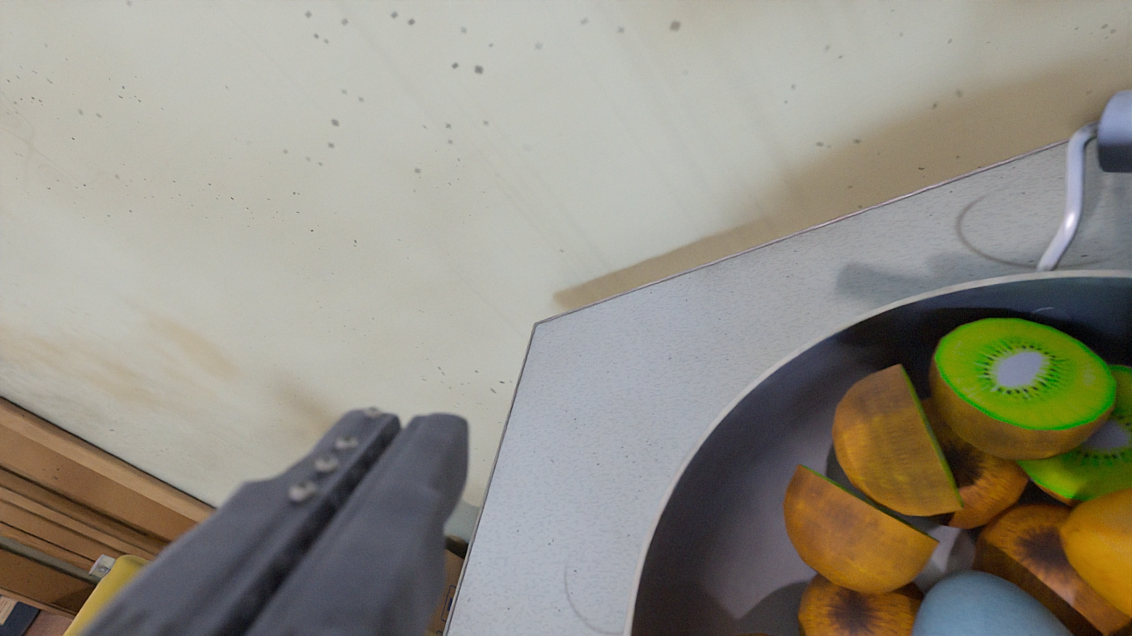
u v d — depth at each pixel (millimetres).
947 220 385
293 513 91
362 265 651
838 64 412
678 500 272
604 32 424
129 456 1194
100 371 946
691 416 406
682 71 435
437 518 94
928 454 207
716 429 278
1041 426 207
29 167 632
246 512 89
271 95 512
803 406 292
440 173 541
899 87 415
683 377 433
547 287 624
